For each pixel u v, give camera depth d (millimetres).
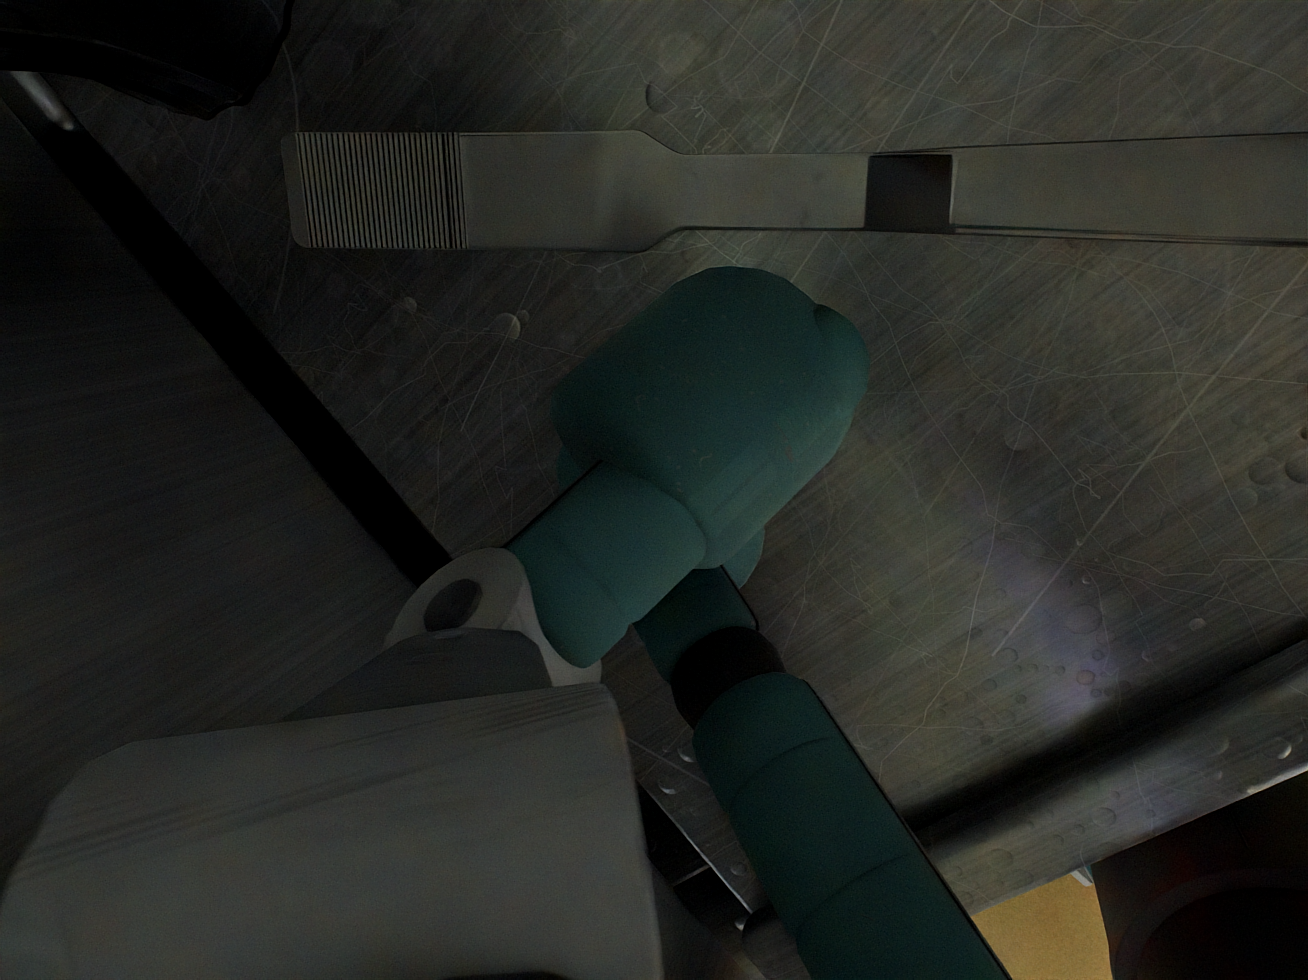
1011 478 186
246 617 186
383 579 223
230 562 191
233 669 177
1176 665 188
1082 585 189
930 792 213
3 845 131
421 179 195
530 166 192
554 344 207
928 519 194
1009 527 189
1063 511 185
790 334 74
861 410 191
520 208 195
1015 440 184
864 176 174
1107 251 169
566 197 192
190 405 209
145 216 243
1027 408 181
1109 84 161
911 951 67
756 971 260
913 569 198
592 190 190
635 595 70
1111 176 156
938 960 67
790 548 205
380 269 214
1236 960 420
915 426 189
